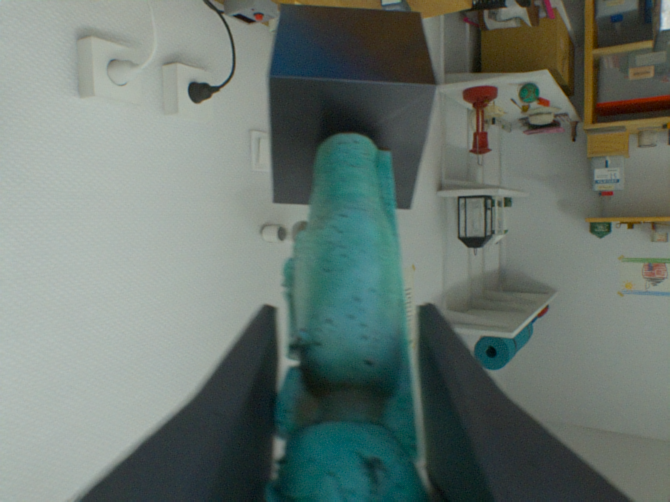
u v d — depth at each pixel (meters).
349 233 0.093
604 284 2.913
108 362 0.829
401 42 0.143
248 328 0.083
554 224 3.026
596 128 2.558
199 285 0.996
